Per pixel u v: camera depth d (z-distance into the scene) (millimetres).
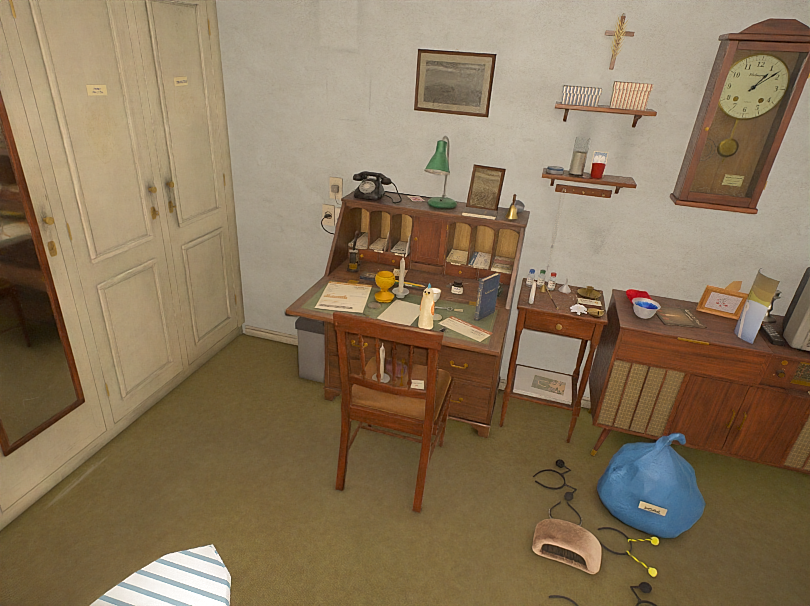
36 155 1848
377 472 2406
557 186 2497
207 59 2614
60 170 1942
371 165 2730
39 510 2113
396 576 1940
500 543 2101
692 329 2268
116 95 2120
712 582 2014
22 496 2049
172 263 2629
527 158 2495
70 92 1923
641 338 2256
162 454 2426
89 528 2050
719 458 2655
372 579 1923
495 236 2477
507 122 2453
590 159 2419
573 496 2354
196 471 2344
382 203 2541
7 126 1722
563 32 2241
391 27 2424
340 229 2579
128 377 2472
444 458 2517
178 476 2312
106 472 2310
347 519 2157
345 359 2005
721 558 2115
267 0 2532
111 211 2197
